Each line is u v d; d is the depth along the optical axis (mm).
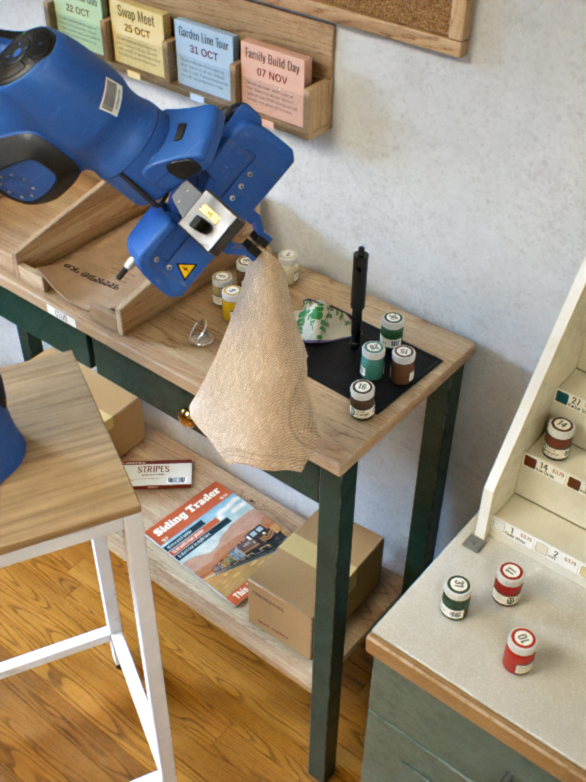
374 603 1894
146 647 1505
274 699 2046
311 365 1468
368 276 1620
